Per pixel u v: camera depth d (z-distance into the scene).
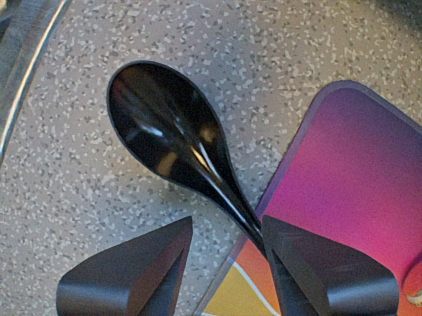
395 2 0.167
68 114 0.176
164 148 0.169
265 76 0.174
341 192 0.179
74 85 0.174
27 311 0.193
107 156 0.179
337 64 0.172
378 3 0.167
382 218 0.181
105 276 0.074
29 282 0.190
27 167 0.180
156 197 0.182
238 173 0.180
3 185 0.181
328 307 0.064
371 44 0.171
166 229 0.119
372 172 0.177
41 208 0.183
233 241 0.185
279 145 0.178
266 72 0.173
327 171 0.177
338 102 0.172
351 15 0.169
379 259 0.184
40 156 0.179
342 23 0.169
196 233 0.184
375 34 0.170
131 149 0.152
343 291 0.066
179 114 0.167
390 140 0.175
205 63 0.173
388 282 0.065
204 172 0.176
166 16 0.169
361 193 0.179
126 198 0.182
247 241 0.182
